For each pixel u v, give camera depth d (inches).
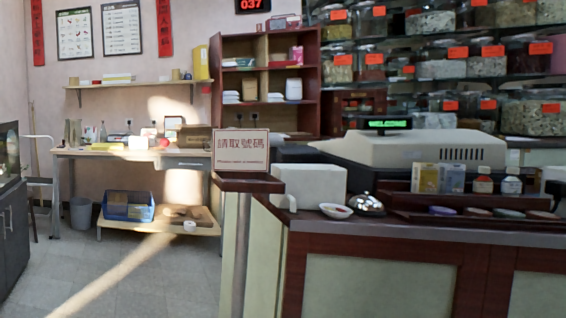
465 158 26.21
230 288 43.81
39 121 123.05
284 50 87.67
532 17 58.44
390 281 24.33
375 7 70.39
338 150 34.84
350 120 81.50
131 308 60.46
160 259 78.65
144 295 64.32
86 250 87.01
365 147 30.32
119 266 77.08
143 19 104.42
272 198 31.14
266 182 27.81
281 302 28.12
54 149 94.82
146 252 83.03
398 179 27.81
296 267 27.08
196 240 87.07
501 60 61.49
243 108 93.66
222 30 94.68
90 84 113.83
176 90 102.01
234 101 90.03
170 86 102.70
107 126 112.51
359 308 25.40
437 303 22.98
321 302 26.66
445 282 22.70
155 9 102.52
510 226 20.99
